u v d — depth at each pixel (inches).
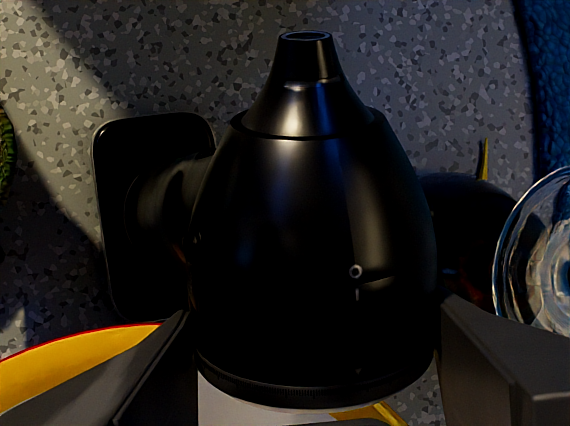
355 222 7.20
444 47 15.53
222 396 13.12
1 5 13.86
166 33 14.45
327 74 7.41
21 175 13.93
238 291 7.35
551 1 15.79
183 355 7.88
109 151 13.92
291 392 7.48
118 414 5.94
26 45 13.95
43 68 14.01
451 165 15.53
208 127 14.32
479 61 15.67
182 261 11.06
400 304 7.44
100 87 14.21
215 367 7.79
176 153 14.17
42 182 14.00
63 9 14.08
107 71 14.24
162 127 14.12
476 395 6.74
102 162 13.90
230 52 14.68
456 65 15.57
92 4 14.18
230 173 7.43
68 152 14.09
